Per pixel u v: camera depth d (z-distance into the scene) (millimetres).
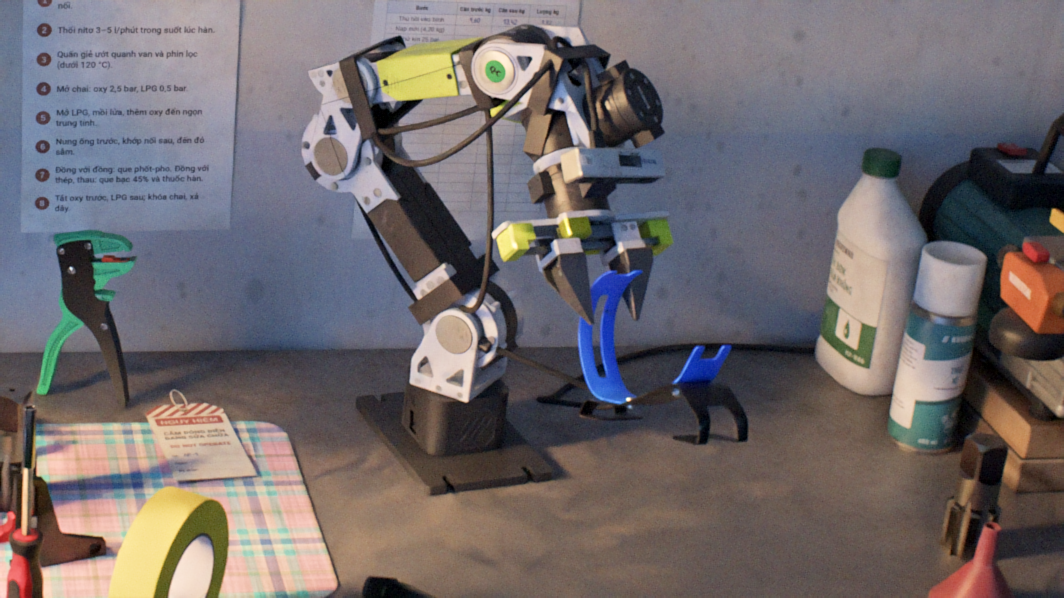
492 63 1851
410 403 2009
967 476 1855
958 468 2031
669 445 2042
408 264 1961
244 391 2094
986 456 1838
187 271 2172
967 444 1856
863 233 2139
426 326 1971
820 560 1855
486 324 1936
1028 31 2229
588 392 2139
